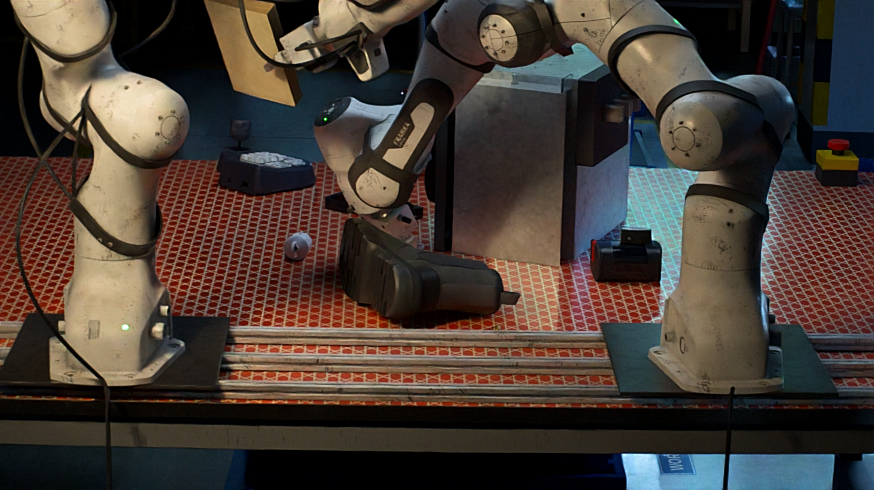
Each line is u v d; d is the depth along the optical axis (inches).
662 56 117.66
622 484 175.19
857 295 137.40
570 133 140.57
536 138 139.23
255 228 146.27
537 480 174.60
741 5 381.32
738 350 116.59
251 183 154.02
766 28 302.76
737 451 118.07
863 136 300.27
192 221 147.22
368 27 117.70
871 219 154.96
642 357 121.19
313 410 114.98
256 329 123.62
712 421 117.09
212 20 120.70
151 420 114.75
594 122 139.29
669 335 119.94
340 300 132.09
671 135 114.82
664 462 193.18
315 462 174.78
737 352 116.57
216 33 121.41
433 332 124.55
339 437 115.89
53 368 113.98
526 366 120.78
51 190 153.23
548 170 139.45
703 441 117.75
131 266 115.71
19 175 156.79
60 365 114.46
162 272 135.85
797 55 323.46
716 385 116.20
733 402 117.43
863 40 296.97
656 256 137.48
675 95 115.62
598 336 125.30
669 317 120.83
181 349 118.33
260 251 141.19
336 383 115.75
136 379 113.24
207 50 359.21
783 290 137.82
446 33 126.23
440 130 140.92
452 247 142.77
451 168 141.70
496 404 116.08
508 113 139.46
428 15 368.98
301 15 392.36
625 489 175.41
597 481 174.98
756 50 377.86
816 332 129.97
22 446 189.48
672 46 117.88
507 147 140.00
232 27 120.24
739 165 119.25
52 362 114.85
